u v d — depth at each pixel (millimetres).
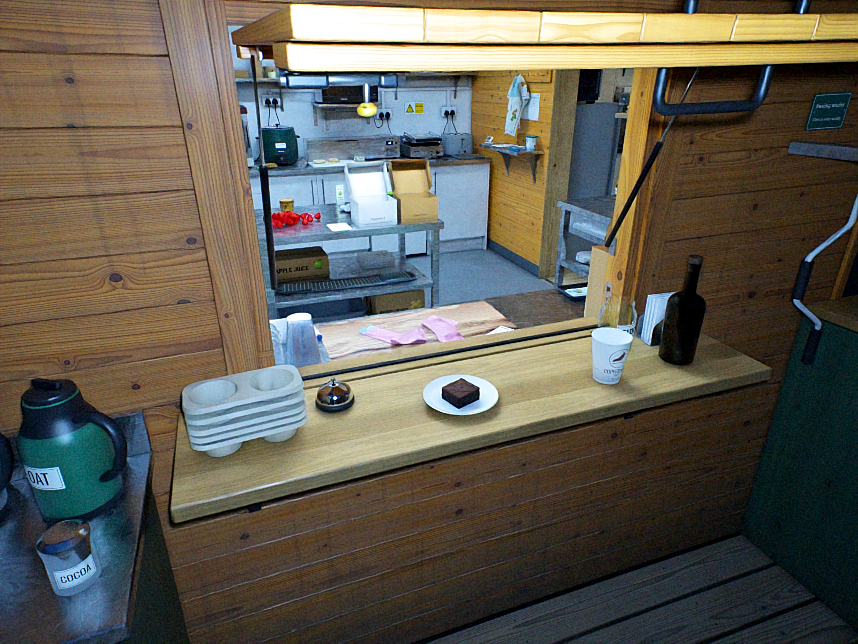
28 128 917
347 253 5174
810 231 1655
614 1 1157
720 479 1986
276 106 4960
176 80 942
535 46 469
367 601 1603
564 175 4500
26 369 1052
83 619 823
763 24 478
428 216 3001
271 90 4883
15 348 1032
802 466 1865
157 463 1214
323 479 1004
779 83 1409
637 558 1995
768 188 1532
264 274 2792
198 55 939
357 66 426
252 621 1479
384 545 1543
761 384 1858
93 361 1087
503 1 1079
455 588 1715
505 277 4842
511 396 1226
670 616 1827
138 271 1053
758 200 1537
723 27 465
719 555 2053
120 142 965
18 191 943
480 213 5426
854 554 1754
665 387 1259
